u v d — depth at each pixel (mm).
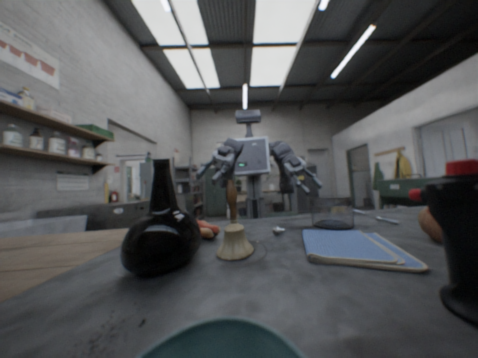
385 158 3663
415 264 215
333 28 2823
